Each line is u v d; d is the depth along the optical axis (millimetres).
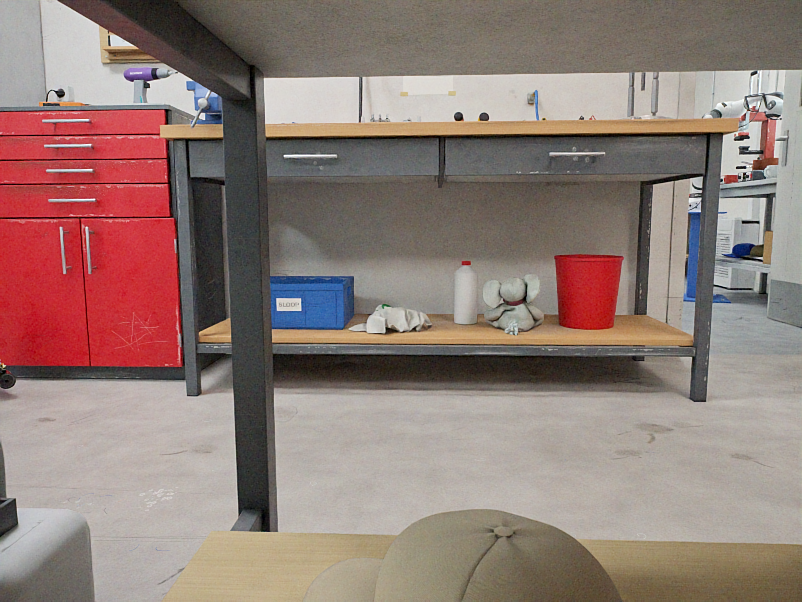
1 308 2293
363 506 1300
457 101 2612
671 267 2641
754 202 5167
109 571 1061
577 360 2646
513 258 2686
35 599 611
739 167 4558
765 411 1933
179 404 2030
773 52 652
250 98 698
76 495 1357
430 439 1696
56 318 2287
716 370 2461
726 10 521
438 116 2624
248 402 748
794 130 3480
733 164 5628
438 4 504
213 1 495
